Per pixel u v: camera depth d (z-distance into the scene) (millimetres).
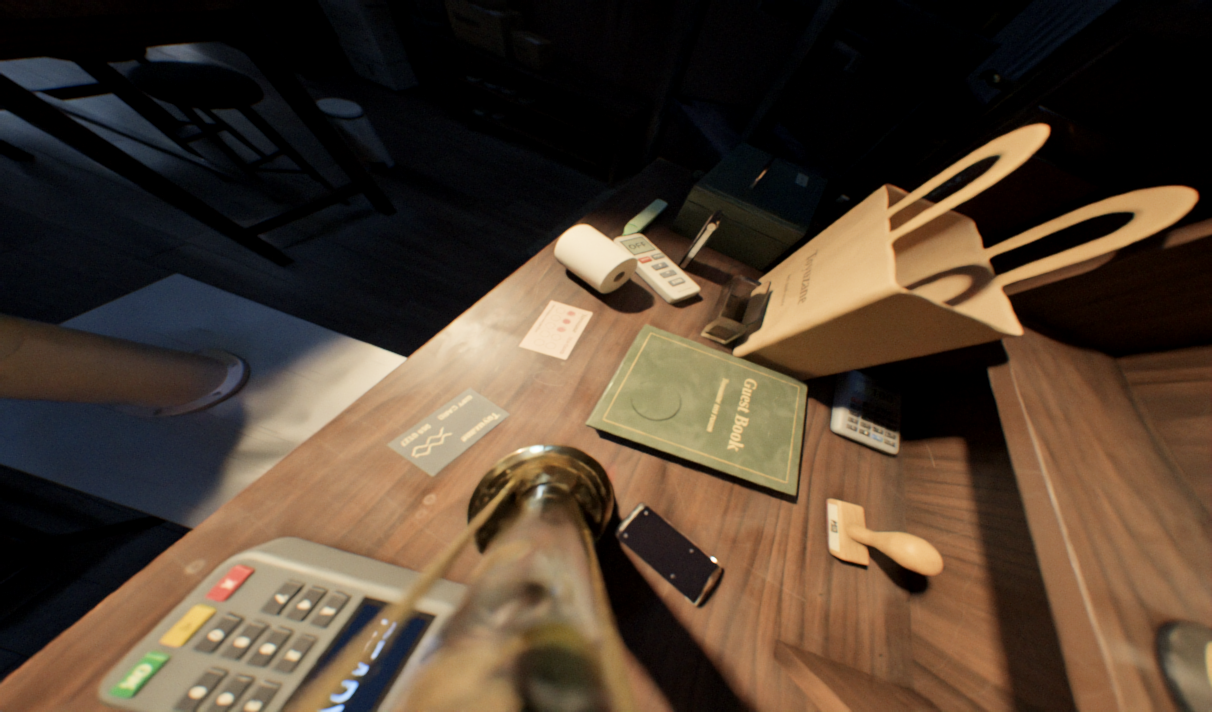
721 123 1007
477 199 1452
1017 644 188
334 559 168
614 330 314
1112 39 418
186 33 637
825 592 232
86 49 561
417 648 150
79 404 315
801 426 281
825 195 1046
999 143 162
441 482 211
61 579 603
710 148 890
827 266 256
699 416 262
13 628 562
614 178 1684
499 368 264
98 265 915
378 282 1103
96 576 615
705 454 245
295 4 1442
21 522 628
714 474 259
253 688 133
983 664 194
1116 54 270
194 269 975
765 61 1210
